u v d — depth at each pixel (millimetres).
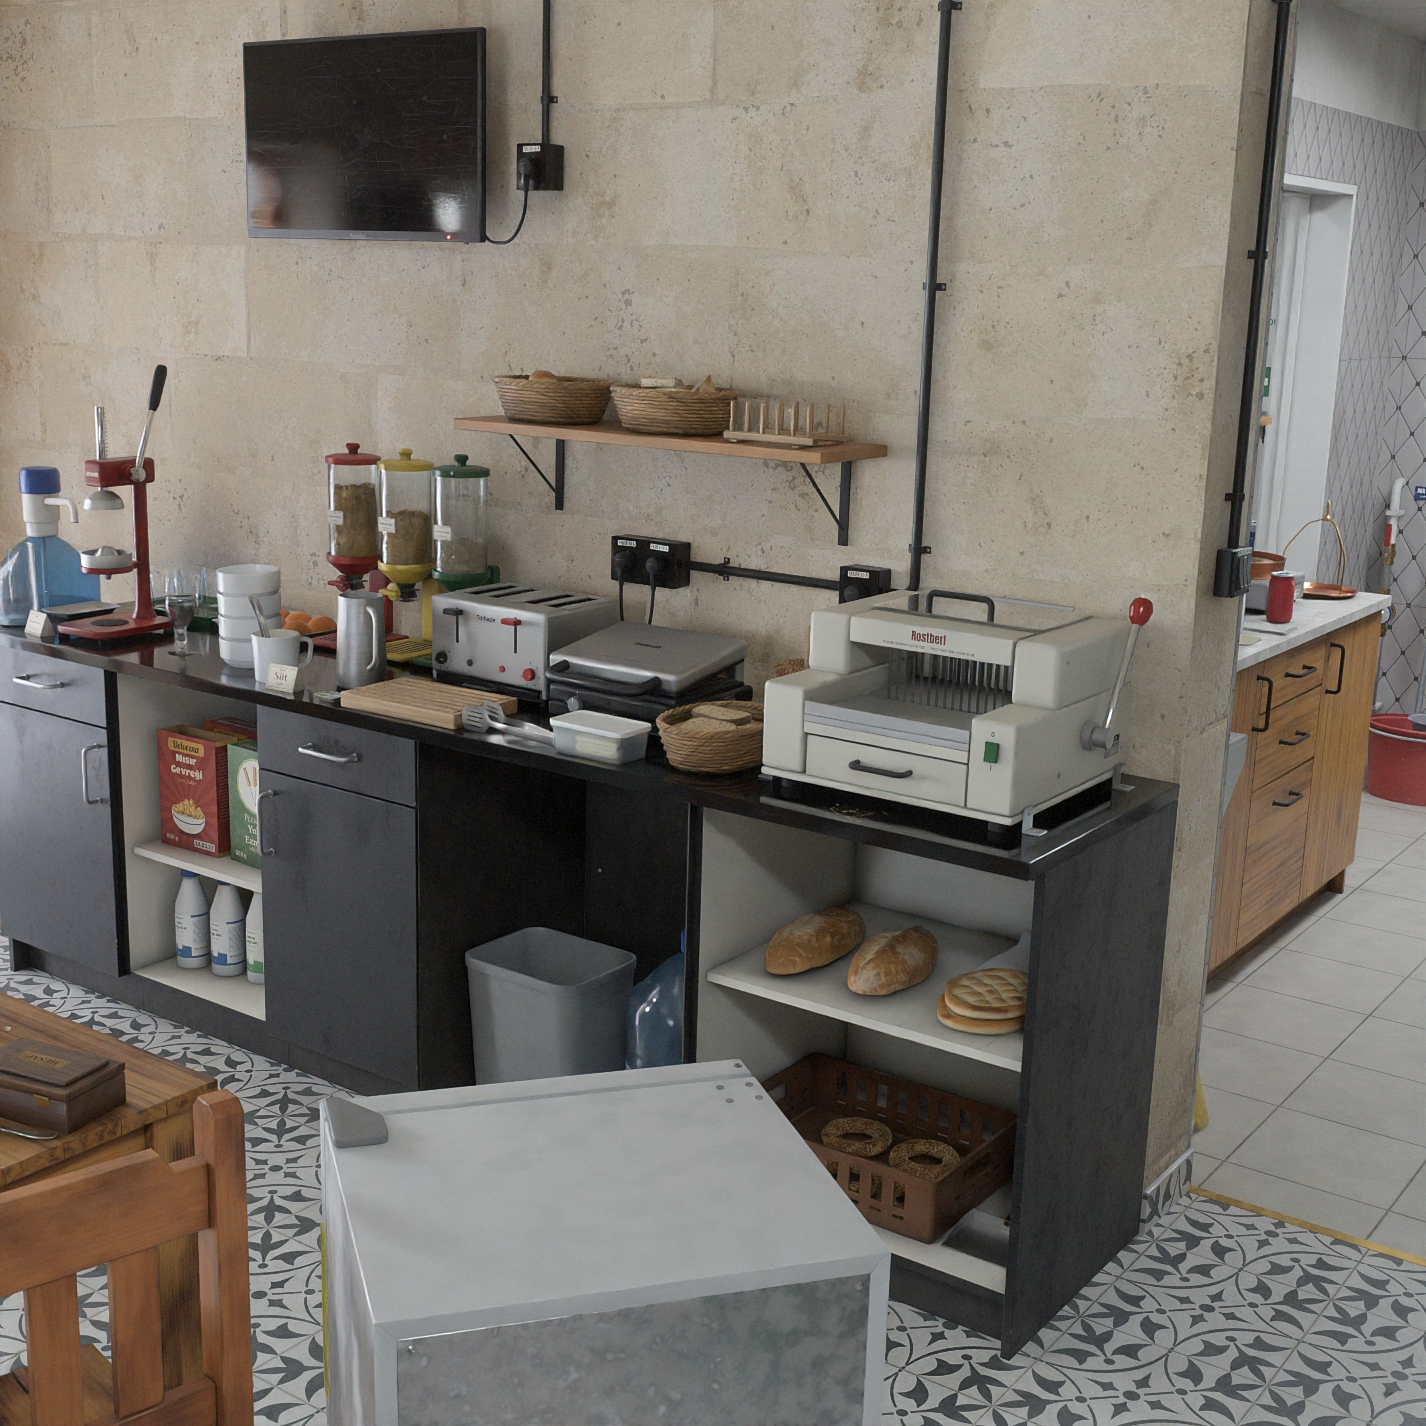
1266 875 4809
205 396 4636
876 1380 1763
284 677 3801
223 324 4551
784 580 3688
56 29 4726
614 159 3782
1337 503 6542
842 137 3472
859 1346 1748
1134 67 3126
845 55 3437
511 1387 1647
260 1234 3404
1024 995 3164
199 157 4499
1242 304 3182
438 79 3891
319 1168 3658
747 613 3785
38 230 4906
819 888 3622
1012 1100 3606
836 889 3678
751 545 3750
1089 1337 3152
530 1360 1646
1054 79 3211
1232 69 3033
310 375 4405
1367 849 5953
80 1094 2140
